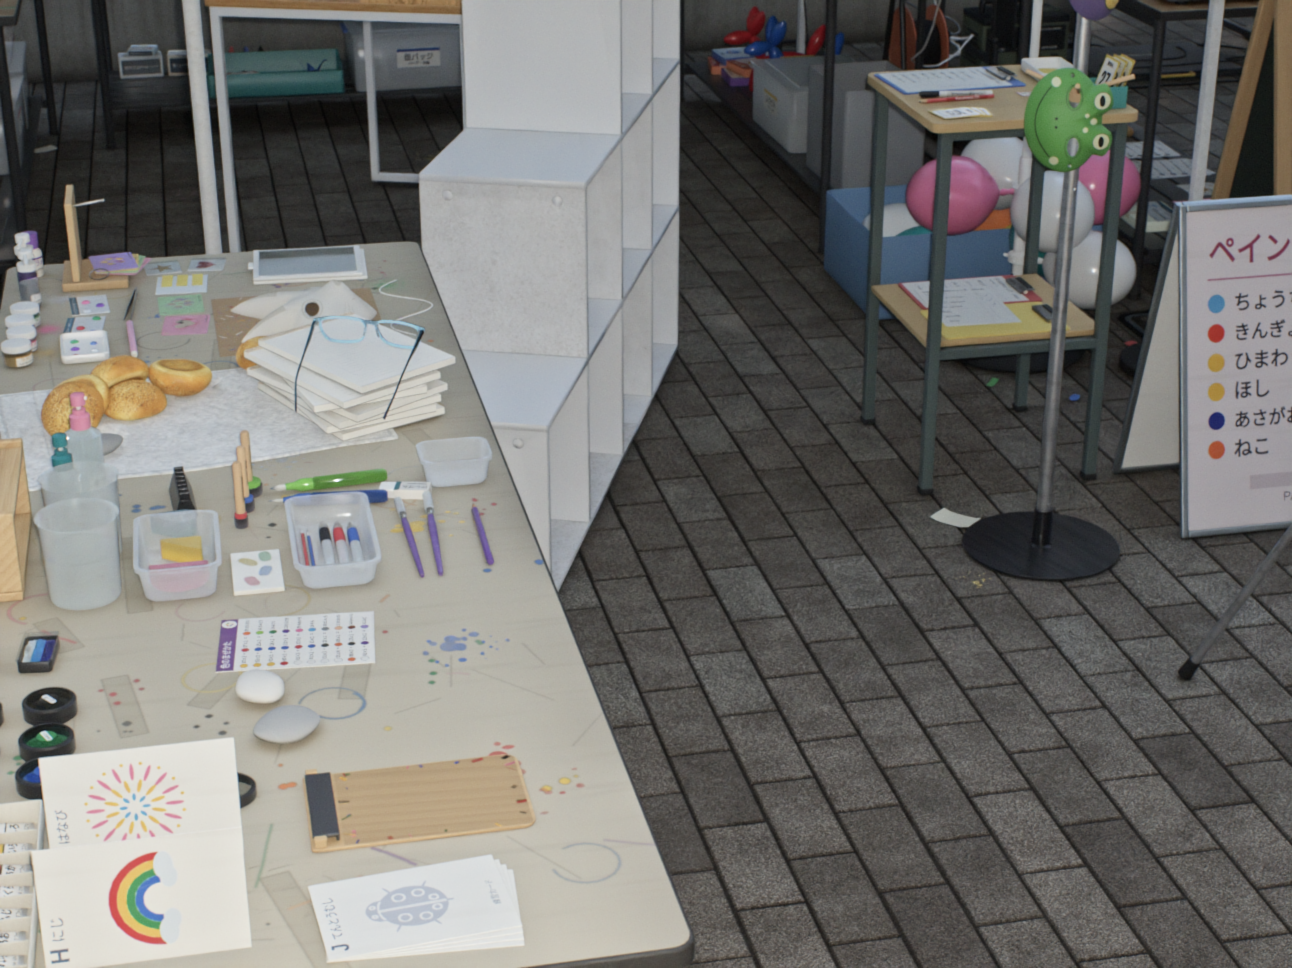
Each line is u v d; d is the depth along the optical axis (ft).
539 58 12.898
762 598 12.096
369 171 20.108
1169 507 13.213
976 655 11.486
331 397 8.205
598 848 5.720
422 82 21.378
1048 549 12.623
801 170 18.679
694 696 11.085
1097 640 11.639
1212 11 14.298
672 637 11.676
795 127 19.070
